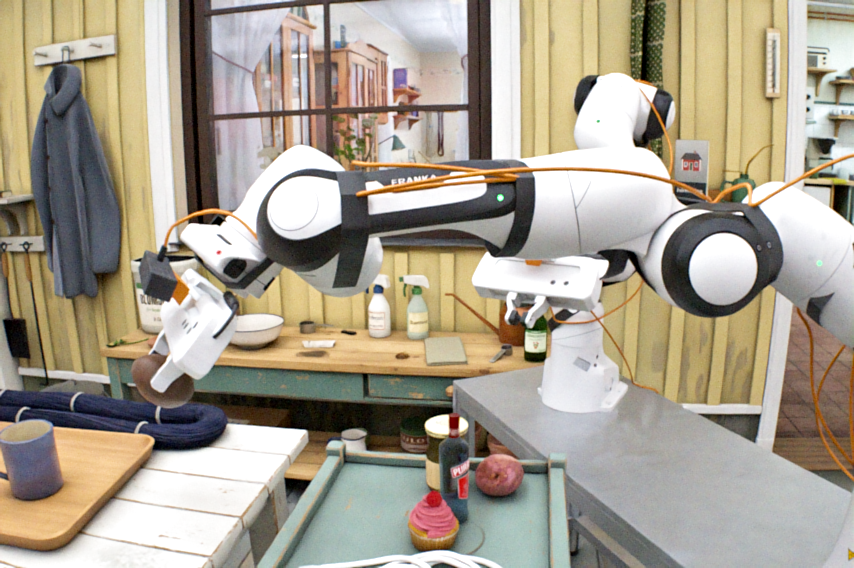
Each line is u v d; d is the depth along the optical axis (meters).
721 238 0.574
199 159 2.359
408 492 0.935
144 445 0.953
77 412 1.077
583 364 1.340
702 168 1.848
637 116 1.206
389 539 0.817
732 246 0.571
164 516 0.786
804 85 1.868
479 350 2.009
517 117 2.029
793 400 2.772
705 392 2.142
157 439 0.960
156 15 2.119
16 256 2.446
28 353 2.443
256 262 0.695
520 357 1.937
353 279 0.674
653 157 0.645
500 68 1.997
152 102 2.190
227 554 0.843
